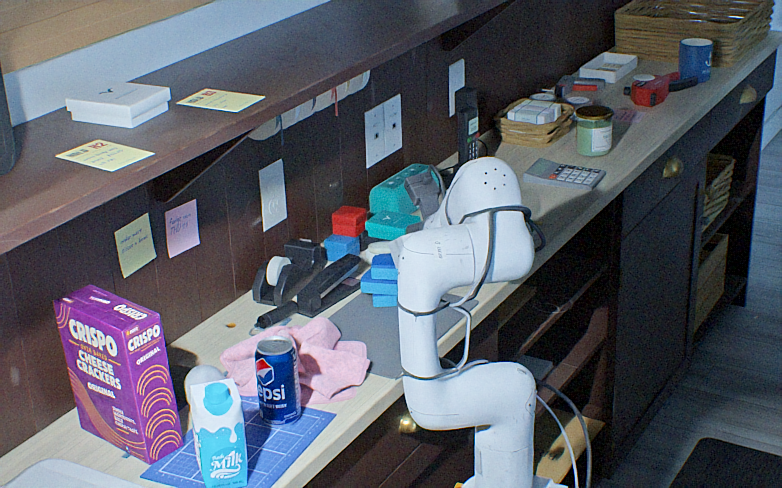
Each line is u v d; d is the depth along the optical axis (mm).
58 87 1708
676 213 3099
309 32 2039
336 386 1844
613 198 2594
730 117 3338
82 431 1794
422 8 2160
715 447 3277
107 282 1861
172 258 1984
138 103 1620
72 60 1721
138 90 1668
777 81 5348
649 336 3097
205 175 2018
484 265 1559
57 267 1763
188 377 1815
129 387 1651
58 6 1637
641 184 2789
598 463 2989
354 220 2273
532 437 1681
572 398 2957
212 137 1596
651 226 2914
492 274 1575
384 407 1867
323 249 2342
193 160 1849
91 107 1633
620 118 2968
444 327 2034
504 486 1685
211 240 2064
